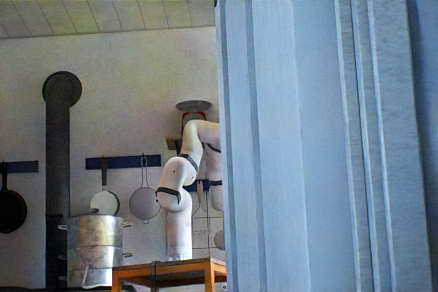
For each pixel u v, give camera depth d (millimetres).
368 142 830
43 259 5424
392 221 800
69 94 5515
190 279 4345
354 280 908
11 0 5277
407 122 819
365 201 848
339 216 923
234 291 1693
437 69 840
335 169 935
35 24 5582
